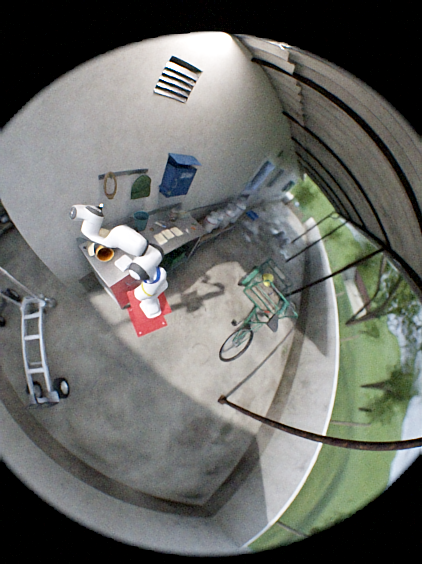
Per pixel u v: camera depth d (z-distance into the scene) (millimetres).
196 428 1401
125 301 1441
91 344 1282
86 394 1019
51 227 553
